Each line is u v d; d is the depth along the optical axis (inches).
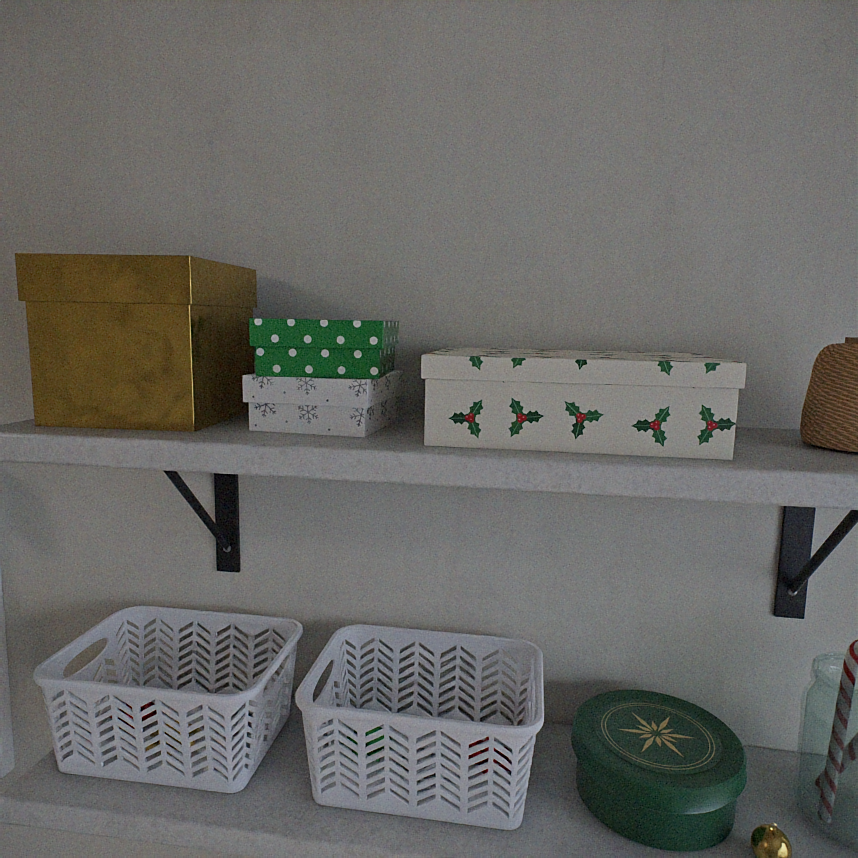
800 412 22.18
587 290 22.66
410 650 24.47
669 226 21.96
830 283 21.47
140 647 26.10
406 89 22.62
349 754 19.91
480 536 24.53
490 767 19.24
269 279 24.35
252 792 21.15
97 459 18.57
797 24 20.58
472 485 17.02
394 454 17.22
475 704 24.17
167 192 24.47
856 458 17.43
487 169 22.59
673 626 23.90
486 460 16.85
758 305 21.89
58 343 19.56
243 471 17.94
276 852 19.53
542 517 24.06
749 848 19.35
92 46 24.10
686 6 20.96
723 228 21.72
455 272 23.26
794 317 21.78
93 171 24.79
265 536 25.89
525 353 19.49
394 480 17.32
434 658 24.34
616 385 17.04
